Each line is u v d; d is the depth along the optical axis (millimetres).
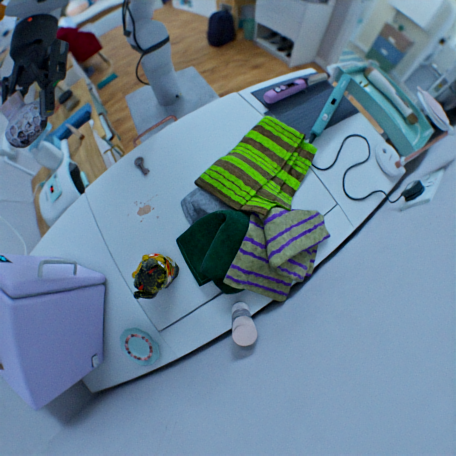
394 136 405
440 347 57
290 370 168
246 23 1236
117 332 363
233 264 332
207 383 231
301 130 425
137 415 196
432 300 96
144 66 386
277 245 317
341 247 421
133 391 306
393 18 696
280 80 460
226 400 170
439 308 83
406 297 131
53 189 444
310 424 84
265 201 350
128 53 1490
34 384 120
